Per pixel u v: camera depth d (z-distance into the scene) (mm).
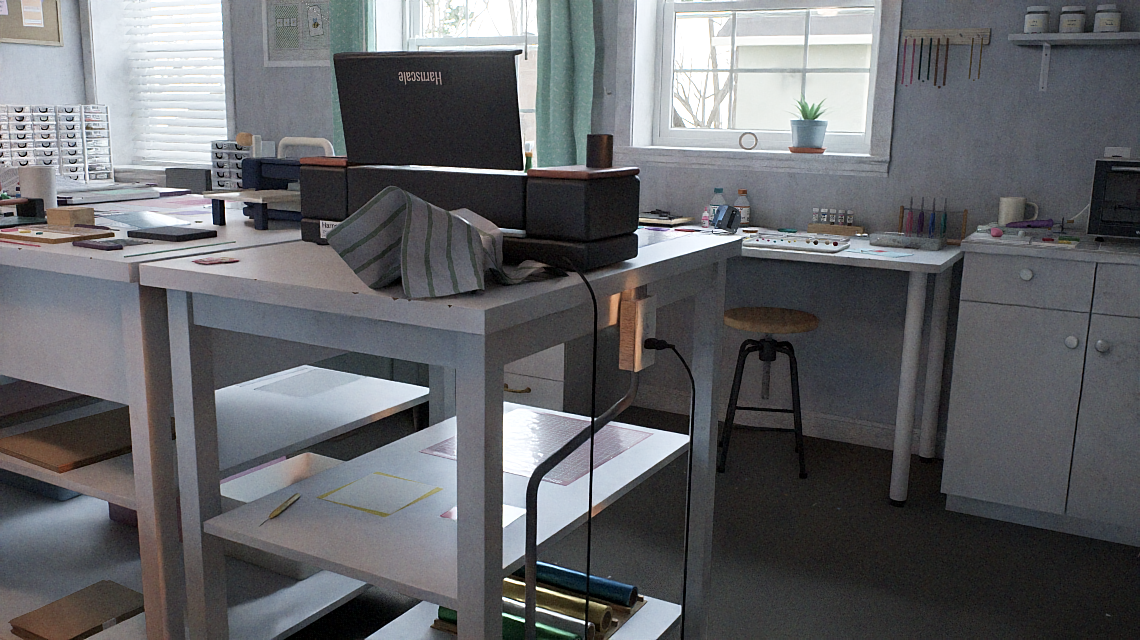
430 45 4471
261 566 2279
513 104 1477
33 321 1733
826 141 3685
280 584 2206
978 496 2899
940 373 3358
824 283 3586
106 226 1879
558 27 3780
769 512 2976
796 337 3671
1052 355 2738
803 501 3066
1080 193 3136
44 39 5122
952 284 3372
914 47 3269
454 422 2125
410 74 1549
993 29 3178
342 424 2096
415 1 4510
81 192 2555
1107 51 3034
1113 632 2302
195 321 1526
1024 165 3201
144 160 5531
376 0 4343
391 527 1584
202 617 1625
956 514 2985
